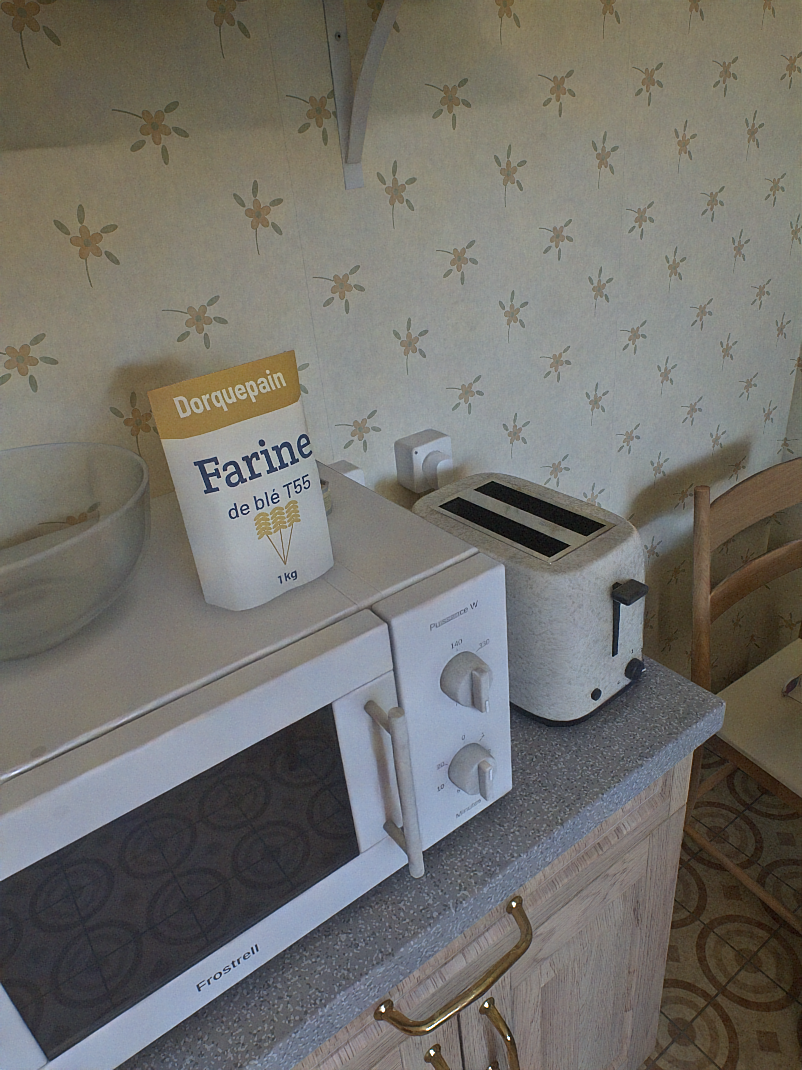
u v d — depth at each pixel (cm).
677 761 78.1
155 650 52.5
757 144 120.7
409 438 98.2
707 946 142.8
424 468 97.0
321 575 59.2
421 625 55.1
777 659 144.0
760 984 135.8
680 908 149.9
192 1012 55.1
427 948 61.7
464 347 99.5
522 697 79.0
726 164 118.0
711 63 108.2
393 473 99.9
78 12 62.4
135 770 44.7
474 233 94.0
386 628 53.1
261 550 54.7
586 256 106.9
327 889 59.4
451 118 86.4
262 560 55.0
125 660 51.8
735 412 145.2
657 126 106.2
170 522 70.2
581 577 71.0
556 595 70.9
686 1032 130.1
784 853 158.4
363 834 59.6
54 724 46.6
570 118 96.6
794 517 165.6
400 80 81.2
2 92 61.3
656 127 106.2
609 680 78.7
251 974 59.0
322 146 78.6
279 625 53.7
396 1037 69.7
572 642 73.0
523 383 108.4
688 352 129.4
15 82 61.6
